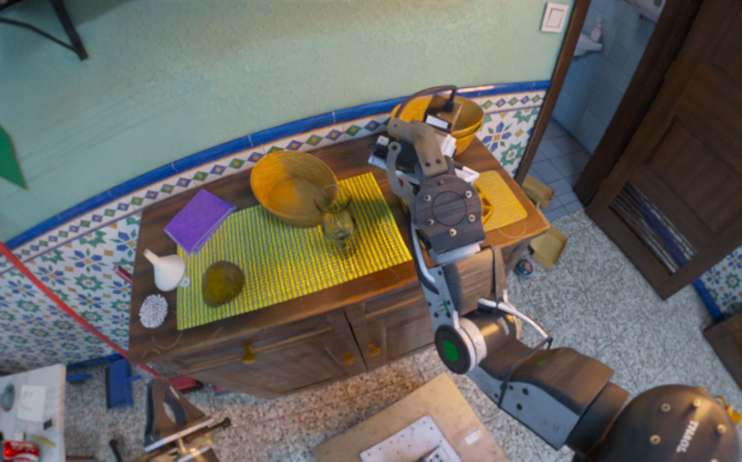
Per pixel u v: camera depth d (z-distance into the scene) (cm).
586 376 20.0
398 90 68.9
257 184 59.2
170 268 49.5
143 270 52.4
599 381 19.2
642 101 115.1
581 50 163.1
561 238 162.9
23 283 56.7
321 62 56.5
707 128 85.6
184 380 107.0
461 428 72.4
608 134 144.5
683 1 72.0
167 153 56.6
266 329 47.9
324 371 92.5
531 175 195.4
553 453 99.6
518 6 58.3
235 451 100.2
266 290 51.0
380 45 58.0
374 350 80.0
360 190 64.4
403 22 55.1
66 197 49.2
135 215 64.1
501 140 97.1
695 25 70.1
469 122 68.6
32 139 35.6
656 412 13.4
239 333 46.5
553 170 199.3
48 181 43.7
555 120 237.7
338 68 59.1
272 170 63.5
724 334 106.9
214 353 52.9
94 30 30.6
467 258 28.7
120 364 115.3
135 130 48.7
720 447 9.2
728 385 100.9
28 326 70.1
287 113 63.0
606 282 147.9
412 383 122.2
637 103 117.7
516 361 26.6
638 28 129.7
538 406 20.9
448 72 69.1
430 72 67.6
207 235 56.9
